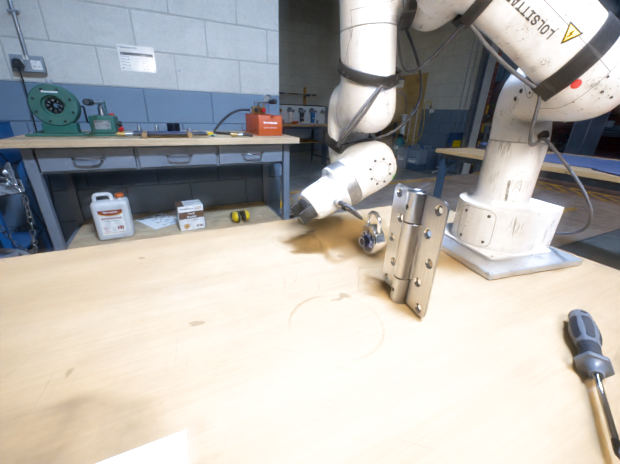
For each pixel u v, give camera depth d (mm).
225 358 269
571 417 226
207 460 191
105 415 216
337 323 318
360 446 202
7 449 193
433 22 370
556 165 1465
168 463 184
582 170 1345
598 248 2476
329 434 209
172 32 1937
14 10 1584
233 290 370
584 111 323
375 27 370
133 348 276
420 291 322
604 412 217
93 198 1689
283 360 269
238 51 2146
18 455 190
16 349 271
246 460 191
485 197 468
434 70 5607
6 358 261
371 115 407
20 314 315
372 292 375
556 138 8163
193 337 292
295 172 5093
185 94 2097
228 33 2078
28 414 215
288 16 6463
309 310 337
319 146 7954
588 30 281
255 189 2592
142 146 1594
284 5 6351
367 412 225
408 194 308
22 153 1391
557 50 290
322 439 205
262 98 2339
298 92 7170
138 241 493
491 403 235
